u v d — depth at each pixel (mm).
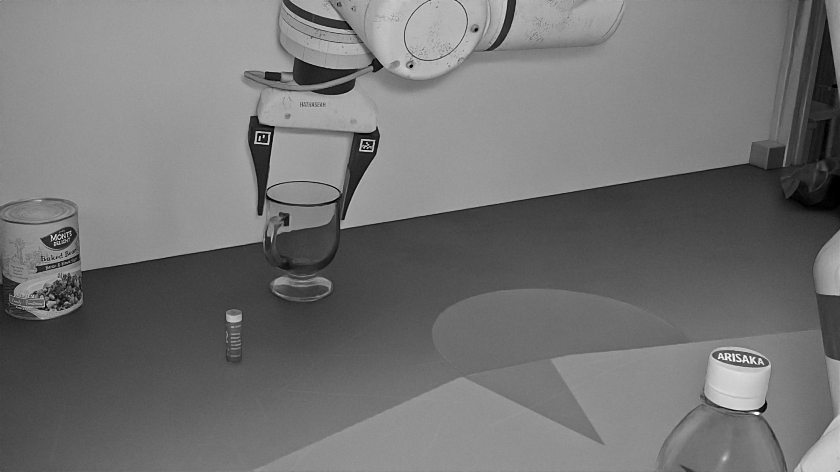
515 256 1327
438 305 1180
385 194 1404
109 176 1199
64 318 1103
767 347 1124
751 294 1254
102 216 1209
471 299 1200
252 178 1294
